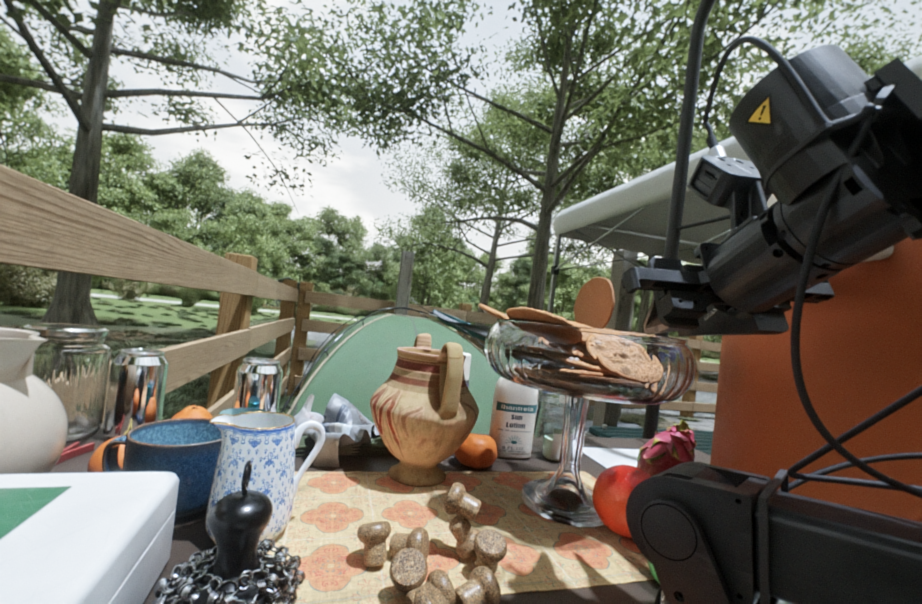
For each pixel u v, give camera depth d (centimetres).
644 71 556.4
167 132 723.8
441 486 52.8
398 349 53.7
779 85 22.6
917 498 31.3
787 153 22.1
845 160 20.1
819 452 24.2
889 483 20.1
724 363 48.6
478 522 44.4
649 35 499.6
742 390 43.9
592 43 1078.9
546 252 973.6
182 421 44.0
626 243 301.9
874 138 20.1
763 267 25.1
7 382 33.6
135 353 55.2
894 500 32.0
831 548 19.7
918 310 31.8
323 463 54.4
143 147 4484.0
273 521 35.2
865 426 22.9
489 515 46.4
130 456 36.2
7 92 721.1
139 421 55.5
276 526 35.4
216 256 151.9
